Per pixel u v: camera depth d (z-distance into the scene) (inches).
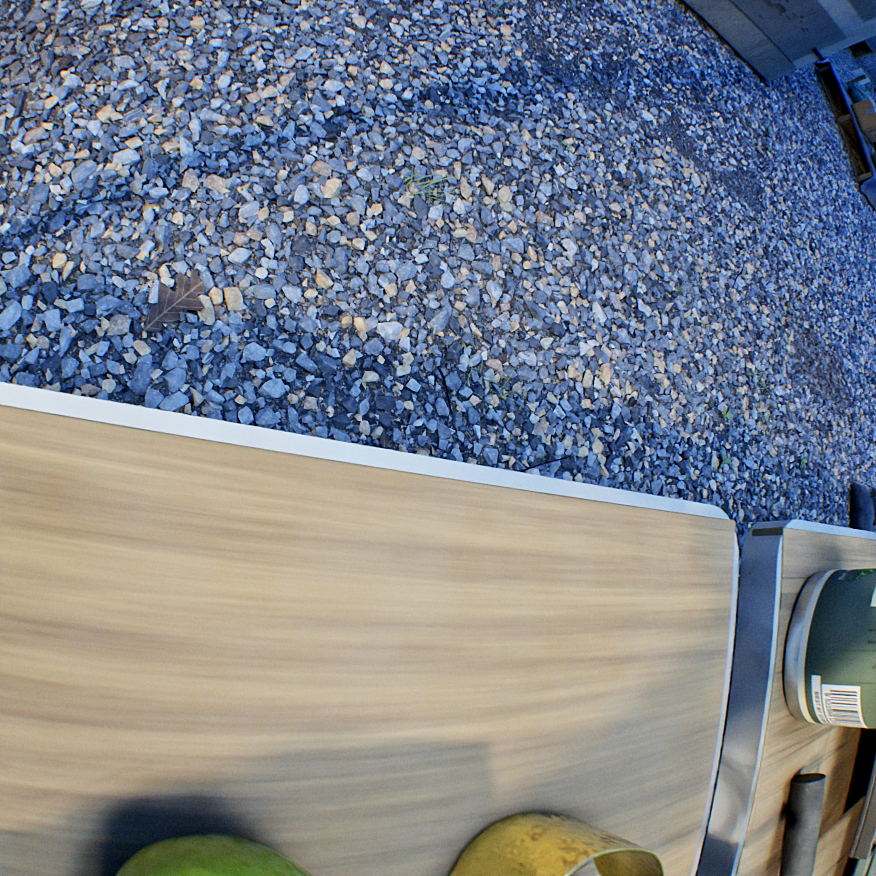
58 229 29.81
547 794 7.21
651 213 58.90
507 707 7.03
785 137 88.22
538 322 47.74
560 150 52.78
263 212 36.93
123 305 31.86
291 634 5.83
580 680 7.67
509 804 6.89
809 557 11.53
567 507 7.85
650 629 8.48
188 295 33.78
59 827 4.25
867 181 110.12
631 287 55.05
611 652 8.02
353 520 6.32
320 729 5.83
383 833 5.99
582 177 54.01
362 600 6.26
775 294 72.72
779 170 82.39
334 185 39.79
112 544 5.05
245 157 36.72
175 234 34.16
